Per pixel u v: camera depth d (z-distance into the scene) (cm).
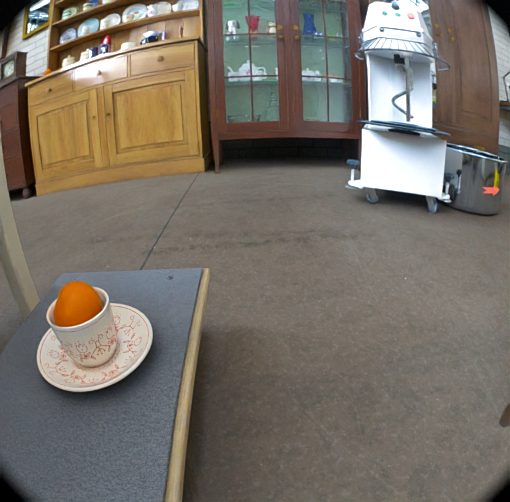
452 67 147.9
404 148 103.5
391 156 106.9
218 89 158.7
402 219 106.0
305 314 60.3
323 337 53.9
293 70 155.1
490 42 132.7
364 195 133.4
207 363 49.2
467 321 52.9
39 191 182.0
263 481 29.8
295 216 109.9
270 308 62.6
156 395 27.5
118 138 174.0
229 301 65.2
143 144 176.9
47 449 19.1
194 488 28.6
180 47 150.5
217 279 73.4
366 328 55.2
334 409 39.5
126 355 31.6
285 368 47.8
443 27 133.8
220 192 142.3
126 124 170.0
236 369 47.9
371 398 40.5
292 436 36.0
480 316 53.5
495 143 171.3
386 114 121.6
